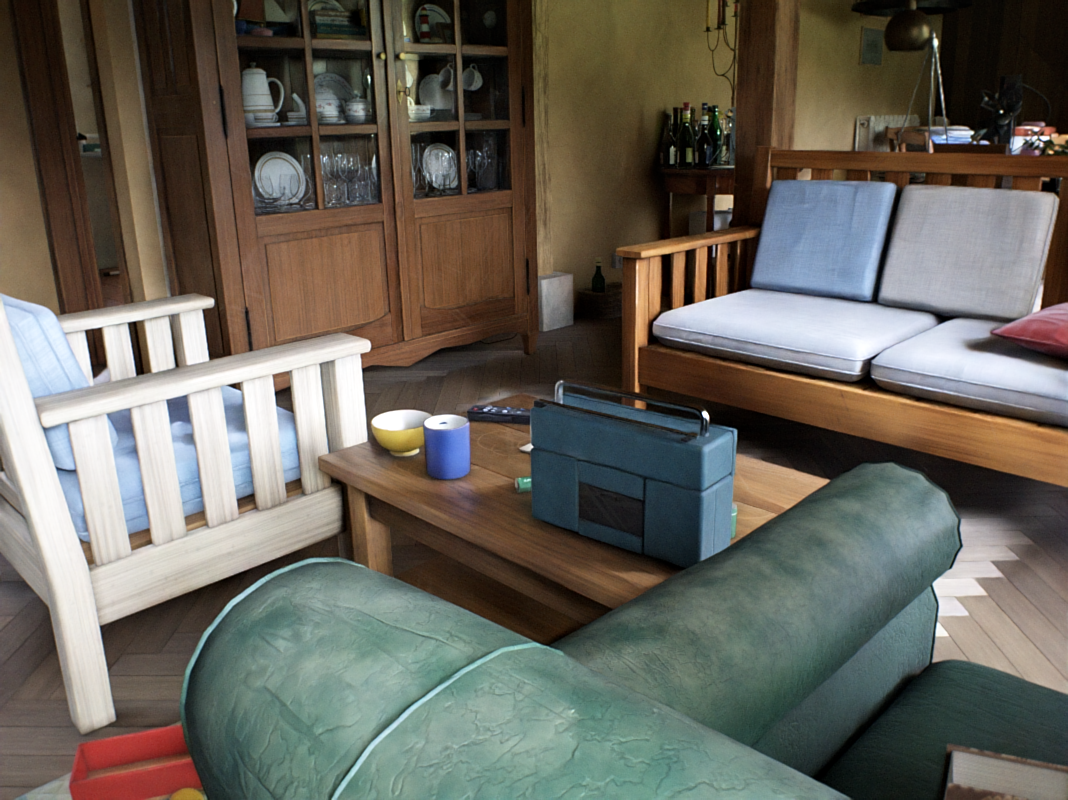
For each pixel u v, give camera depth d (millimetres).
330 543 2261
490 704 367
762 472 1565
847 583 851
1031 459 2105
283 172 3394
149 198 3101
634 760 326
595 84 4576
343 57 3480
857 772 843
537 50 4150
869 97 6719
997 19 7076
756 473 1561
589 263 4821
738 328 2673
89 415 1444
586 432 1277
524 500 1474
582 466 1298
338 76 3483
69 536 1471
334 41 2999
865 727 961
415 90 3765
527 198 3783
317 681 407
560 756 332
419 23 3686
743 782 312
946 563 1008
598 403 1348
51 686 1693
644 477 1237
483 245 3666
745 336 2648
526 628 1622
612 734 341
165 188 3071
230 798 415
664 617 741
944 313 2739
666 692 669
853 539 900
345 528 1903
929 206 2766
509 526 1382
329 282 3182
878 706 978
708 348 2754
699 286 3129
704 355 2801
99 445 1501
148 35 2895
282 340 3101
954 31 7332
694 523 1196
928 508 988
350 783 352
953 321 2662
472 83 3717
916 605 1026
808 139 6196
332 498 1863
